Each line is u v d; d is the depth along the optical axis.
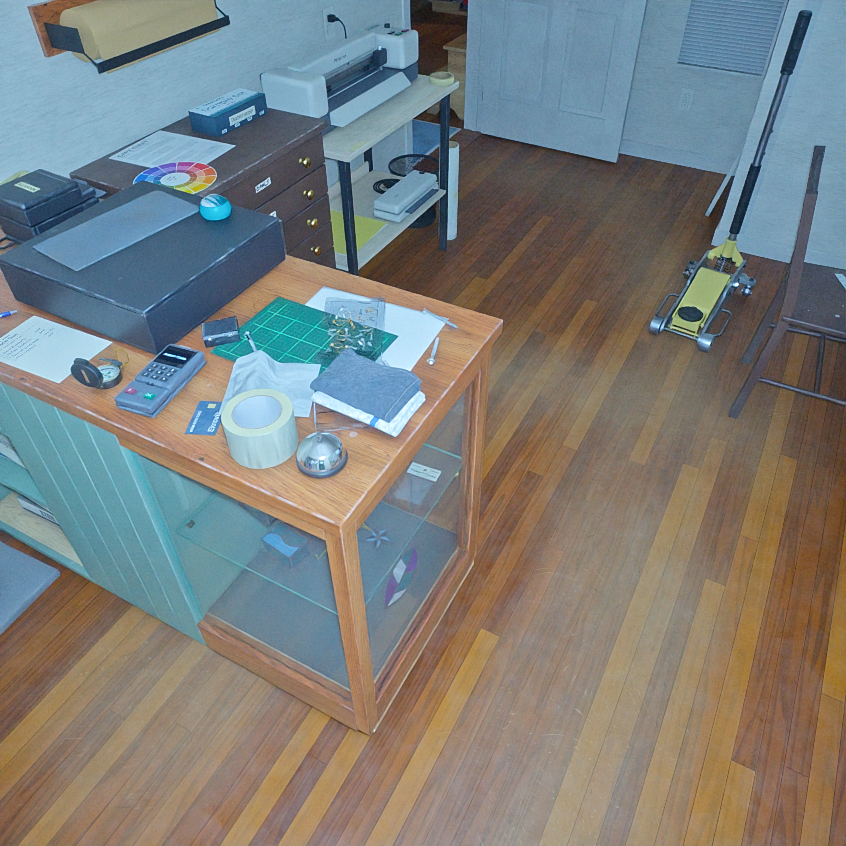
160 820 1.621
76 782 1.681
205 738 1.755
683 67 3.760
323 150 2.376
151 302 1.323
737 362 2.819
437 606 1.811
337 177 3.260
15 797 1.658
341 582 1.226
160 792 1.665
